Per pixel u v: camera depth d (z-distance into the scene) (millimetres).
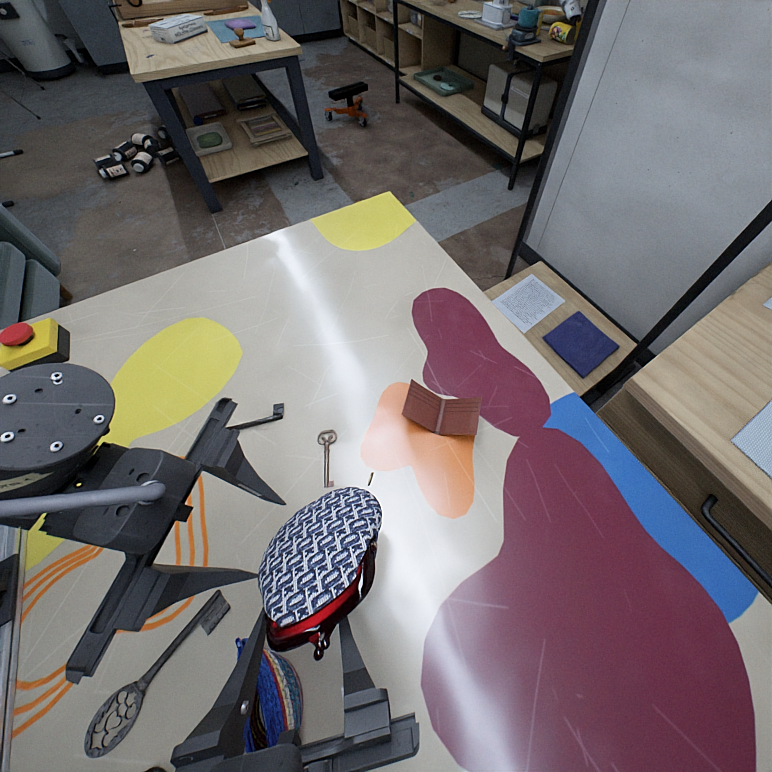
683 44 917
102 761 364
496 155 2473
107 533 191
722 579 469
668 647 426
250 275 796
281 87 3145
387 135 2624
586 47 1129
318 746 239
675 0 897
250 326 709
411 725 246
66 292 1568
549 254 1642
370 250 856
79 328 697
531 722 387
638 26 987
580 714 391
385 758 234
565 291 1497
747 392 550
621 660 419
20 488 199
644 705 396
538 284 1519
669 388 551
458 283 794
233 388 625
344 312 736
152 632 425
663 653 423
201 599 445
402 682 404
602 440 581
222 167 1959
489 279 1723
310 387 629
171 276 789
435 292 776
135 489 169
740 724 389
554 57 1689
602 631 434
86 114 2738
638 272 1285
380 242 875
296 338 693
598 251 1400
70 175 2210
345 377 642
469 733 381
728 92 879
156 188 2142
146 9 1921
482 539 491
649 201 1151
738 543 515
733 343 607
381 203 976
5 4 2720
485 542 489
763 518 463
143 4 1904
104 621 236
